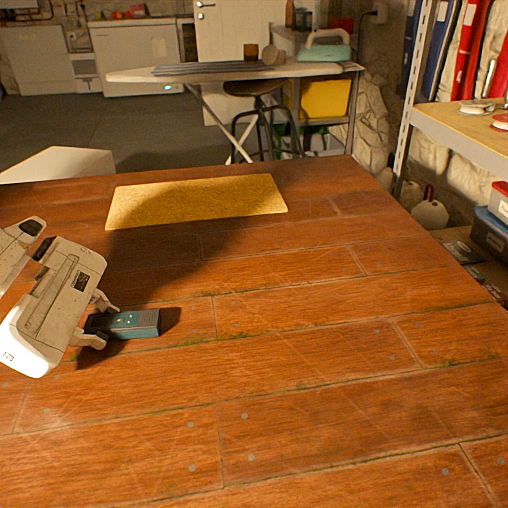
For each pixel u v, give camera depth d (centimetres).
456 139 92.4
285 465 41.7
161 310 61.7
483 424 45.0
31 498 39.7
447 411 46.4
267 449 43.2
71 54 507.0
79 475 41.4
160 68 201.7
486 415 45.9
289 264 70.7
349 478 40.5
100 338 54.2
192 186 97.4
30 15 497.3
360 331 57.1
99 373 52.1
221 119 409.3
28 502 39.4
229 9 357.7
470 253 124.5
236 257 72.8
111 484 40.6
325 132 303.7
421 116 105.0
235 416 46.5
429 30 102.1
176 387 50.0
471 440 43.5
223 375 51.3
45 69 526.7
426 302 61.7
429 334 56.3
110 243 77.7
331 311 60.6
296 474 41.0
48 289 52.4
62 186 99.8
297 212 86.0
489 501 38.5
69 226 83.4
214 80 186.3
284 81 196.1
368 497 39.0
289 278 67.4
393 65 202.4
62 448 43.8
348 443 43.5
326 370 51.6
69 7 508.7
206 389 49.7
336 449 43.0
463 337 55.7
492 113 102.8
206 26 362.4
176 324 59.1
